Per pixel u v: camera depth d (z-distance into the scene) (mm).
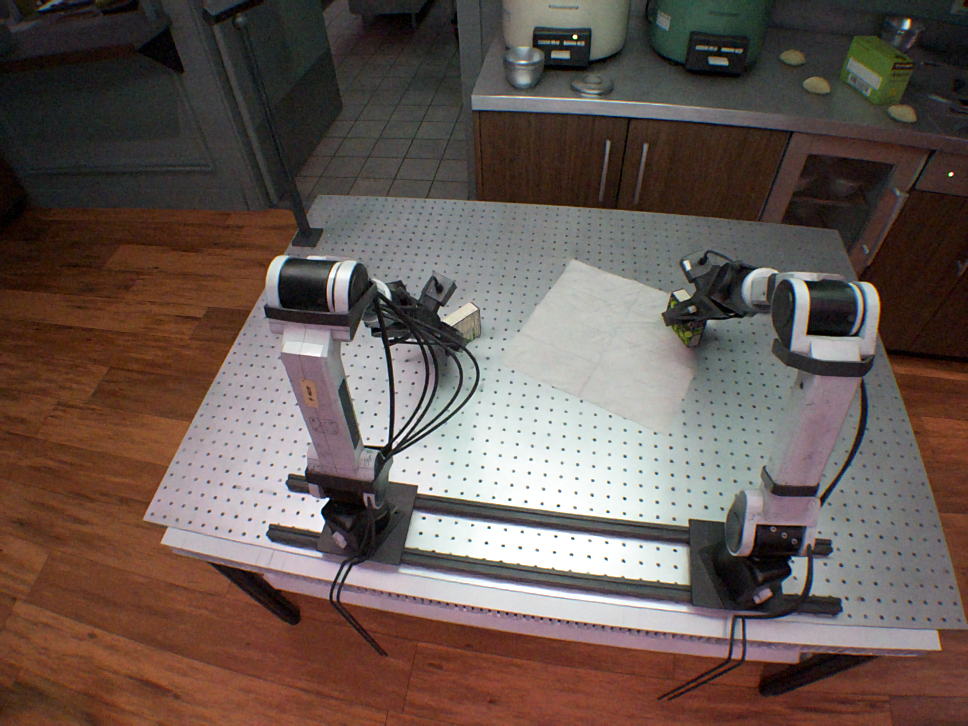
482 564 781
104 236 2643
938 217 1341
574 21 1329
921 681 1198
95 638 1413
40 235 2715
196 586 1507
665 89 1336
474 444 930
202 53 2046
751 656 1102
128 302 2304
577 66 1444
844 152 1287
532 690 1297
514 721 1254
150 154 2497
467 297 1152
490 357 1047
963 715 1129
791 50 1418
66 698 1305
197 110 2270
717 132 1318
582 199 1550
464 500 845
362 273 571
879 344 1004
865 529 780
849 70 1323
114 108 2319
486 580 784
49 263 2544
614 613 744
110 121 2378
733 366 996
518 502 859
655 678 1290
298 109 2739
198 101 2235
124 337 2168
